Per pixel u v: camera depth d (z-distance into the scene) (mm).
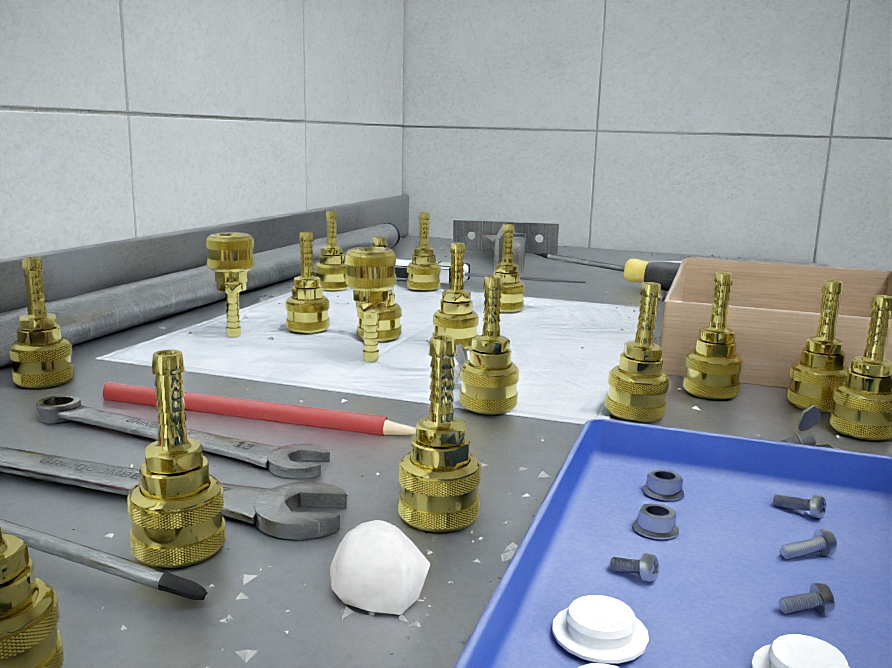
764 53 1060
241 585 278
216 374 512
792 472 363
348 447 402
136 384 491
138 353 554
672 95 1107
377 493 352
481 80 1184
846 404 432
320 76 978
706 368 486
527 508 342
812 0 1030
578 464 357
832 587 282
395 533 269
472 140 1208
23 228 587
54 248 616
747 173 1099
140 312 618
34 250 598
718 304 486
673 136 1118
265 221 852
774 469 366
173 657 240
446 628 257
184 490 284
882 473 351
